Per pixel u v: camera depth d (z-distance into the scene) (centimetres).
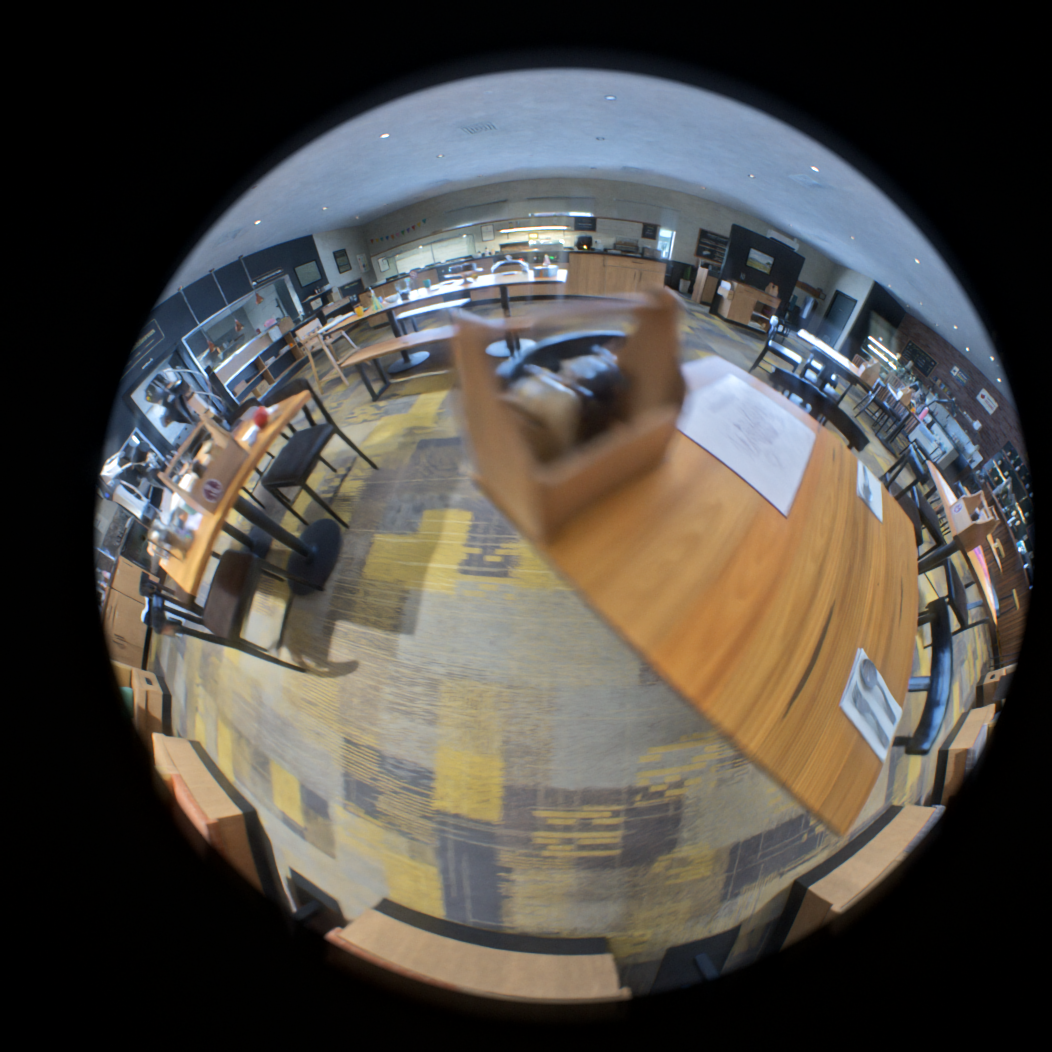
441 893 33.8
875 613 24.0
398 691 80.8
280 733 59.0
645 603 27.3
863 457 164.4
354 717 72.5
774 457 39.5
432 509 122.3
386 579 103.8
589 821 58.8
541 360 61.6
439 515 120.5
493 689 84.2
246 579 54.1
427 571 106.3
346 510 123.0
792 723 18.9
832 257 205.5
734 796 58.0
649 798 62.6
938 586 87.4
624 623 26.2
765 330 332.0
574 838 54.8
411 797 59.0
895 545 30.3
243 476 42.4
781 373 67.3
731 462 37.9
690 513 33.0
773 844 39.3
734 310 313.8
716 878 35.9
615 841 53.5
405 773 64.1
